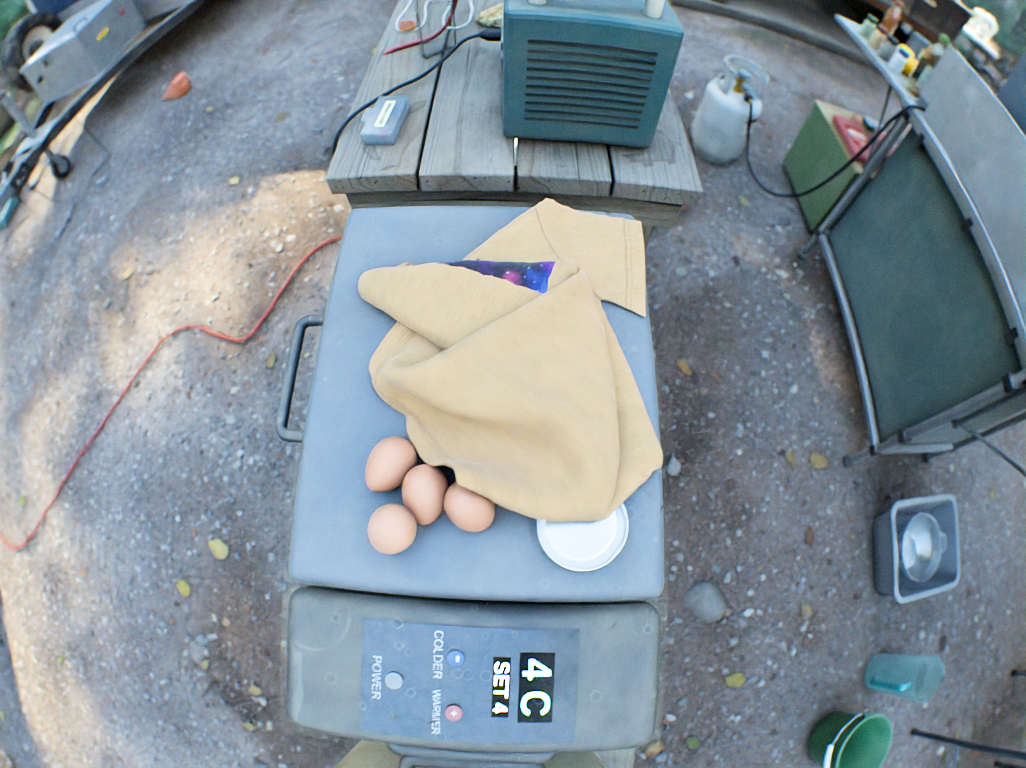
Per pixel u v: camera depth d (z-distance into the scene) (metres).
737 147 1.570
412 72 0.708
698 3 2.206
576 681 0.385
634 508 0.440
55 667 1.017
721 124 1.485
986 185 0.601
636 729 0.366
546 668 0.389
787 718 1.016
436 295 0.476
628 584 0.415
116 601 1.129
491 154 0.627
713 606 1.127
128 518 1.226
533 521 0.437
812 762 0.948
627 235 0.540
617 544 0.426
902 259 1.001
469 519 0.395
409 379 0.428
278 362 1.399
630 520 0.436
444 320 0.470
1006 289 0.595
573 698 0.379
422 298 0.477
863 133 1.233
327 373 0.488
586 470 0.407
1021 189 0.492
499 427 0.447
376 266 0.532
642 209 0.695
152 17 1.865
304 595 0.415
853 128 1.237
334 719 0.370
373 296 0.493
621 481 0.426
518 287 0.474
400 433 0.466
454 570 0.422
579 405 0.430
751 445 1.300
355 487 0.448
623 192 0.632
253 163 1.719
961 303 0.781
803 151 1.507
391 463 0.414
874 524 1.180
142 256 1.579
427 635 0.401
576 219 0.547
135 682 1.042
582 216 0.550
